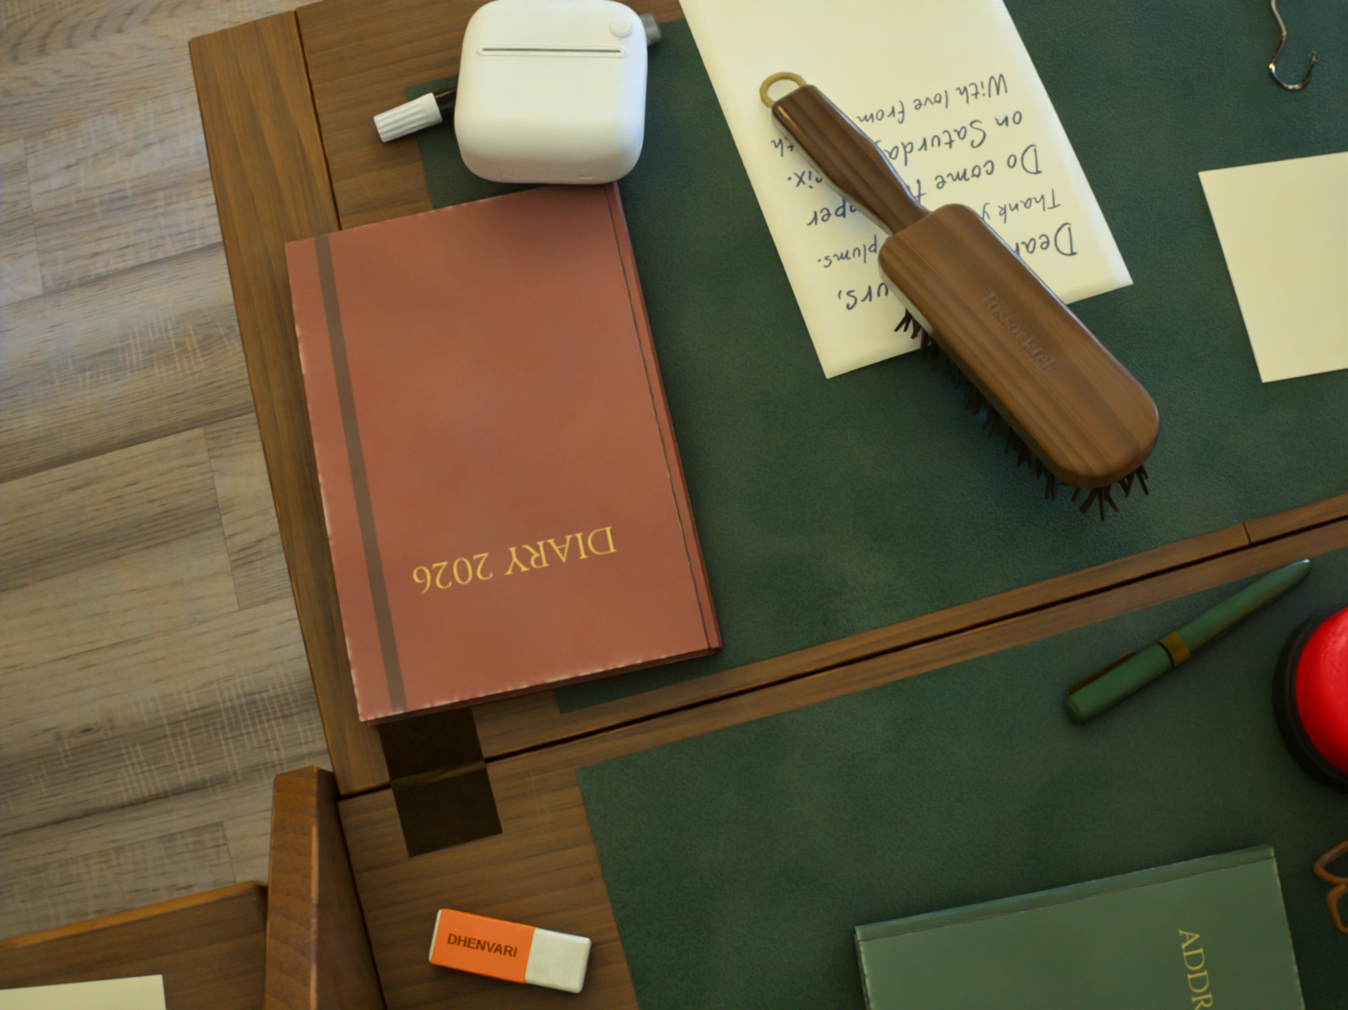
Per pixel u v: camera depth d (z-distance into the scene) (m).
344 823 0.631
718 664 0.646
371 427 0.654
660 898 0.622
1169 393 0.673
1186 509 0.660
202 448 1.478
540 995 0.613
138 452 1.478
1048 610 0.650
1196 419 0.670
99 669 1.425
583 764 0.636
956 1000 0.595
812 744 0.637
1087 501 0.614
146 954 0.618
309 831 0.587
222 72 0.720
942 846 0.626
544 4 0.664
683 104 0.711
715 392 0.675
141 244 1.534
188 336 1.508
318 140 0.710
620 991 0.613
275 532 1.457
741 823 0.629
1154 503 0.661
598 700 0.643
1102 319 0.682
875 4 0.723
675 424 0.672
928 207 0.696
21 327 1.513
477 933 0.608
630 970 0.615
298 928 0.540
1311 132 0.706
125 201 1.546
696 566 0.638
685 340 0.681
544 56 0.655
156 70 1.585
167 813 1.391
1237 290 0.684
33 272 1.528
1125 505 0.661
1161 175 0.700
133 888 1.374
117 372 1.499
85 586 1.446
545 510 0.644
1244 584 0.651
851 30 0.720
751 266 0.690
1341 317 0.681
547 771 0.636
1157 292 0.685
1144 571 0.654
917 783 0.632
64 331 1.511
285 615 1.437
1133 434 0.590
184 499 1.466
